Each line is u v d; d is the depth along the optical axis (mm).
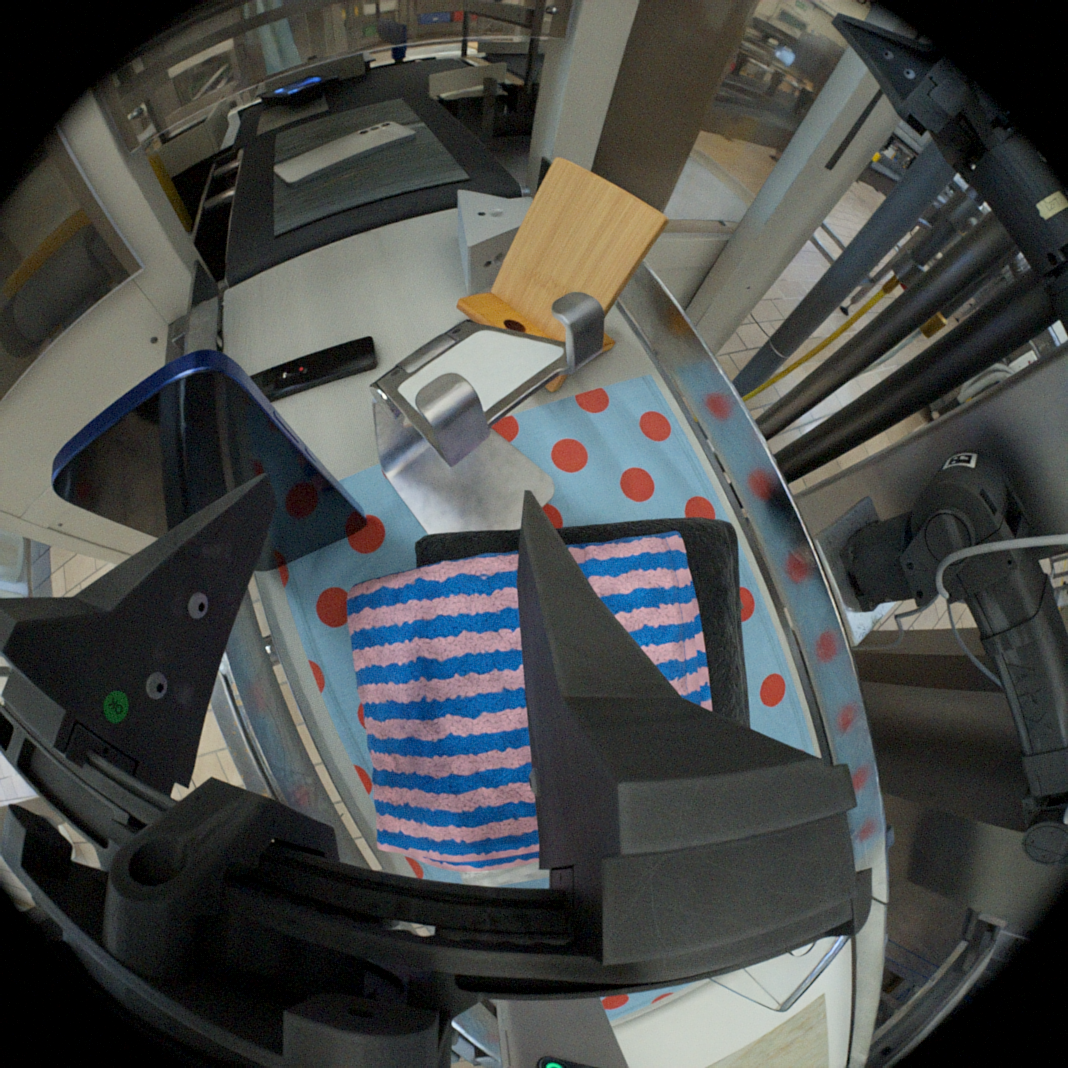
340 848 165
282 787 150
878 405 311
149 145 977
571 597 67
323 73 353
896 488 269
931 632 347
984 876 118
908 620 1292
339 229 282
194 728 69
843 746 214
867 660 418
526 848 166
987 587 137
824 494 358
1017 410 133
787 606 244
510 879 183
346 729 205
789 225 411
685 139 330
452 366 129
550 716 58
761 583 255
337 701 208
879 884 171
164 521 113
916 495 250
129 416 66
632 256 179
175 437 84
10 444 181
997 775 168
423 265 277
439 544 212
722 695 206
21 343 199
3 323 152
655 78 286
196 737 69
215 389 80
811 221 405
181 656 66
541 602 65
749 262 491
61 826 604
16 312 163
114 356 234
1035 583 112
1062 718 78
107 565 953
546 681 60
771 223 403
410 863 190
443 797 166
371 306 264
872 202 2480
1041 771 86
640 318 274
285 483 141
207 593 74
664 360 272
